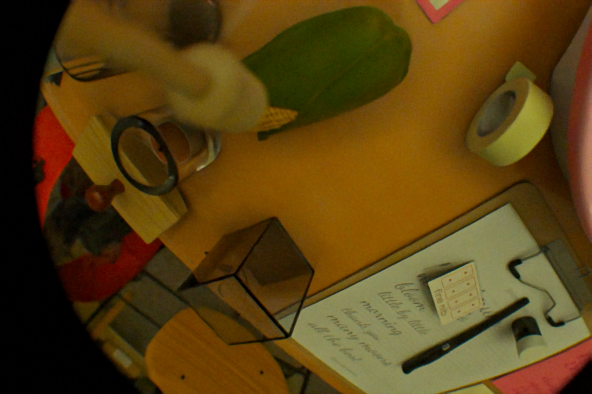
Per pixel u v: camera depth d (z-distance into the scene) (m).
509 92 0.169
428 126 0.208
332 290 0.289
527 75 0.181
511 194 0.213
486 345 0.283
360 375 0.345
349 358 0.332
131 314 1.967
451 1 0.172
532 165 0.205
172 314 1.796
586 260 0.227
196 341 0.534
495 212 0.219
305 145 0.232
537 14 0.166
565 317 0.250
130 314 1.972
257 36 0.204
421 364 0.295
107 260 0.896
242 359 0.600
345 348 0.324
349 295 0.284
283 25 0.198
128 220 0.268
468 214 0.227
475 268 0.242
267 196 0.260
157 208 0.251
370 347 0.315
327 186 0.244
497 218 0.221
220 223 0.286
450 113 0.201
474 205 0.226
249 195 0.264
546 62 0.176
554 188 0.208
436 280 0.238
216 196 0.272
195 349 0.525
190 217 0.291
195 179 0.269
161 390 0.462
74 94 0.259
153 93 0.240
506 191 0.213
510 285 0.245
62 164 0.529
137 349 2.281
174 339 0.496
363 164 0.230
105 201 0.225
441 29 0.181
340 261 0.276
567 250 0.222
